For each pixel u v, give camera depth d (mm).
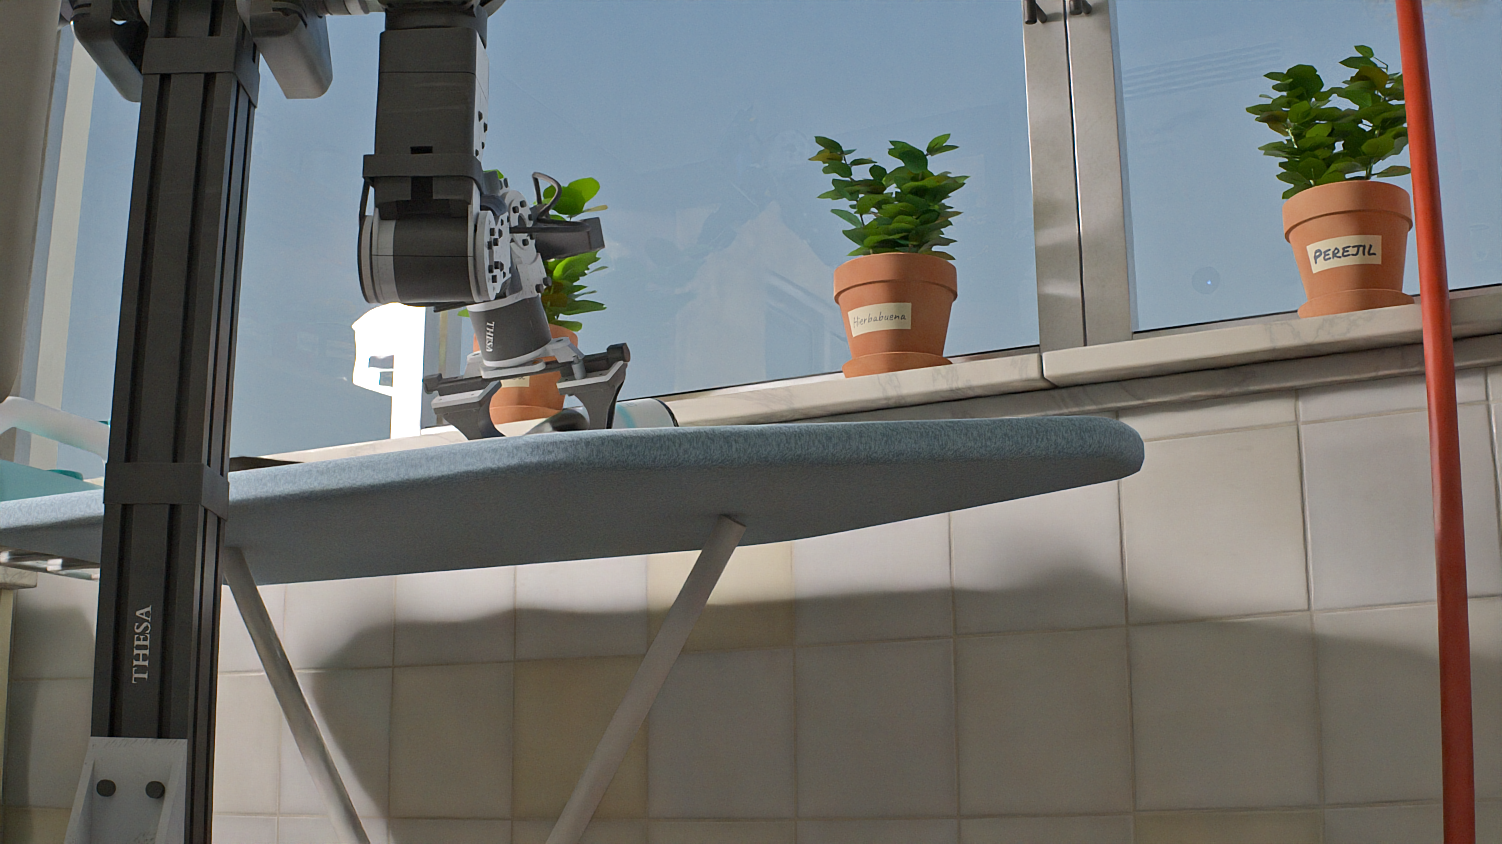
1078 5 1569
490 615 1695
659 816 1563
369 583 1774
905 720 1472
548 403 1705
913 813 1451
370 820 1714
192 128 1085
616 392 1363
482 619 1698
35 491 1566
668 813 1559
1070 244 1573
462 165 1084
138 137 1083
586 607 1645
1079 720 1401
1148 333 1521
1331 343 1322
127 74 1128
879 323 1515
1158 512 1406
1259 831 1315
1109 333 1538
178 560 1022
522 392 1694
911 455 1152
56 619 1992
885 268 1513
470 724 1680
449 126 1090
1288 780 1313
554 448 1182
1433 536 1299
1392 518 1316
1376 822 1275
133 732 997
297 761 1774
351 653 1767
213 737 1052
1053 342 1561
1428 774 1264
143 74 1093
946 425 1153
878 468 1169
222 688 1843
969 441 1147
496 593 1697
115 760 985
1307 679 1322
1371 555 1318
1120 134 1578
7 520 1431
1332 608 1324
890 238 1565
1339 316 1318
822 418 1552
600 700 1617
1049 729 1412
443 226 1092
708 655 1573
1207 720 1353
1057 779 1400
